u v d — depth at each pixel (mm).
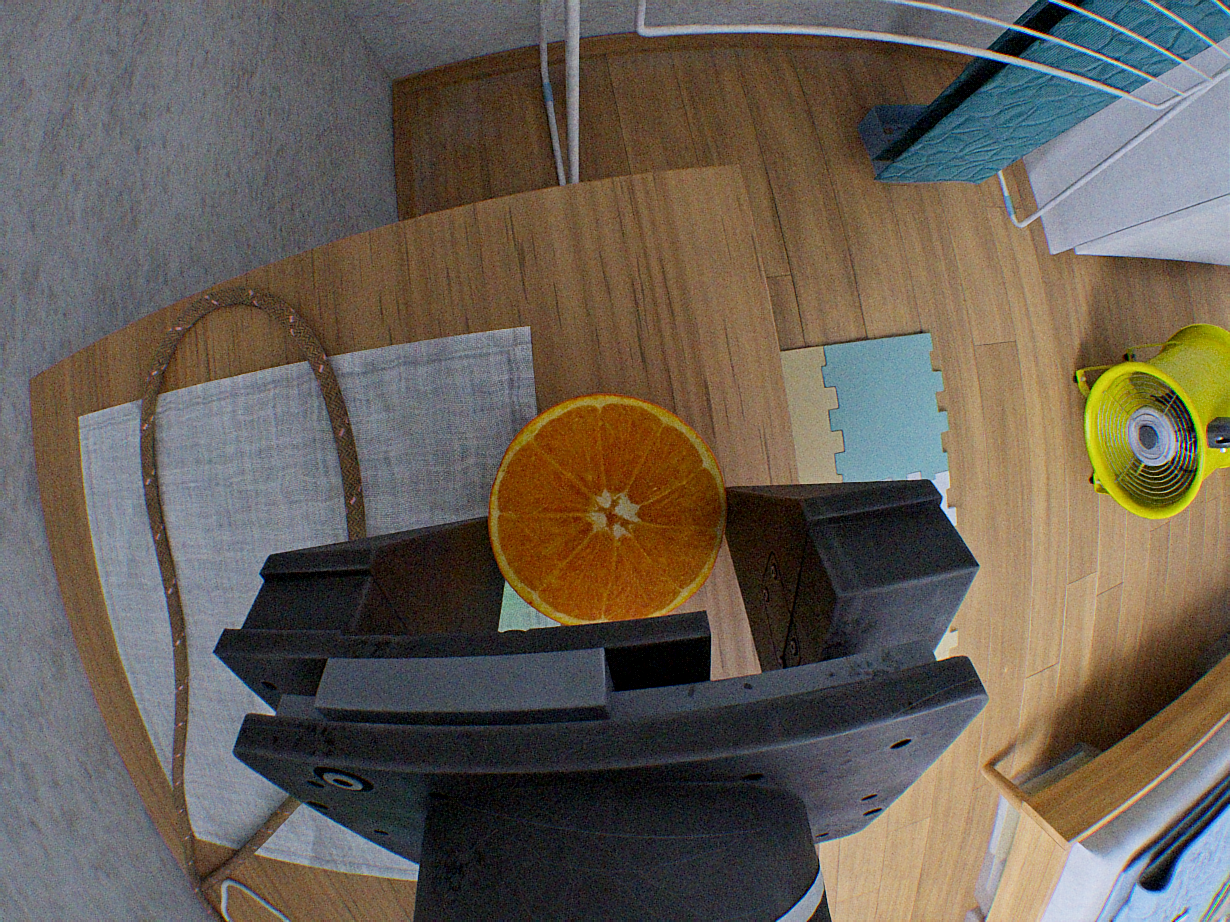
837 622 72
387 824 69
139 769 189
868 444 986
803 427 980
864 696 52
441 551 114
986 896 1108
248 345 178
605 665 62
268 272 176
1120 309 993
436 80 906
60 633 177
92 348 174
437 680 61
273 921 197
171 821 191
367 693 60
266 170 453
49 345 193
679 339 182
